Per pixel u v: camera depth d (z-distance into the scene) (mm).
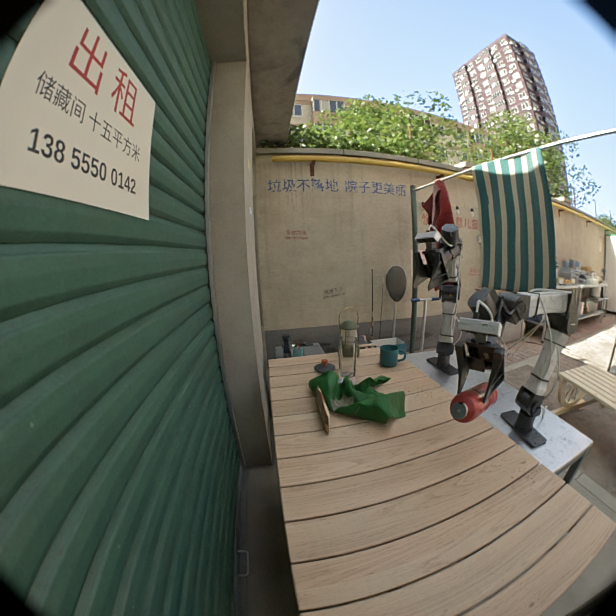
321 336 2729
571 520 213
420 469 483
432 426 634
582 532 174
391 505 400
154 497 356
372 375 972
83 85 174
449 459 495
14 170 116
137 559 220
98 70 189
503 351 421
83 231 262
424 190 2589
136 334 421
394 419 685
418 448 553
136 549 235
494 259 1473
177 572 303
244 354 1182
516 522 276
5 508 69
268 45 898
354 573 266
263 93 1389
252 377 1212
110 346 333
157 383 500
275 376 1009
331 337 2750
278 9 636
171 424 516
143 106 364
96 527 176
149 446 404
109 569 153
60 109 153
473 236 2812
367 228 2577
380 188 2509
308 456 564
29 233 161
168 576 269
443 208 1984
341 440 618
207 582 406
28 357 157
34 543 76
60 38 87
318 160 2261
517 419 617
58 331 211
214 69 841
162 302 561
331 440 620
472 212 2658
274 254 2480
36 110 115
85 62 155
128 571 189
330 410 759
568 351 2297
